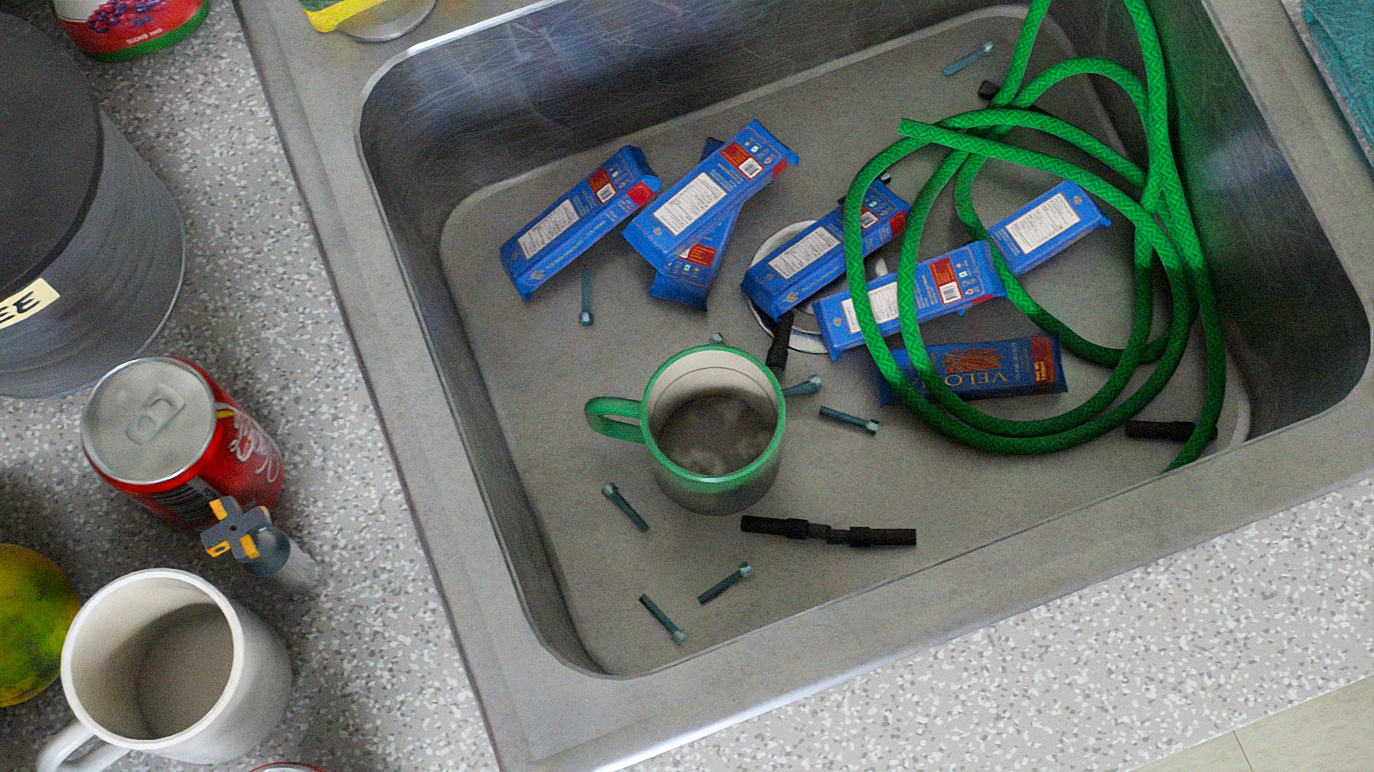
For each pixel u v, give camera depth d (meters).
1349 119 0.944
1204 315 1.069
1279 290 0.996
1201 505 0.883
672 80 1.100
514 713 0.864
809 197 1.124
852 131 1.137
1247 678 0.860
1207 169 1.029
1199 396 1.078
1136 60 1.068
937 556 1.055
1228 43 0.959
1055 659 0.866
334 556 0.892
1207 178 1.033
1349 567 0.874
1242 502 0.881
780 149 1.082
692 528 1.064
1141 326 1.073
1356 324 0.926
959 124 1.117
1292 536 0.880
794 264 1.082
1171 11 1.005
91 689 0.805
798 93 1.146
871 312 1.059
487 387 1.092
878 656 0.865
